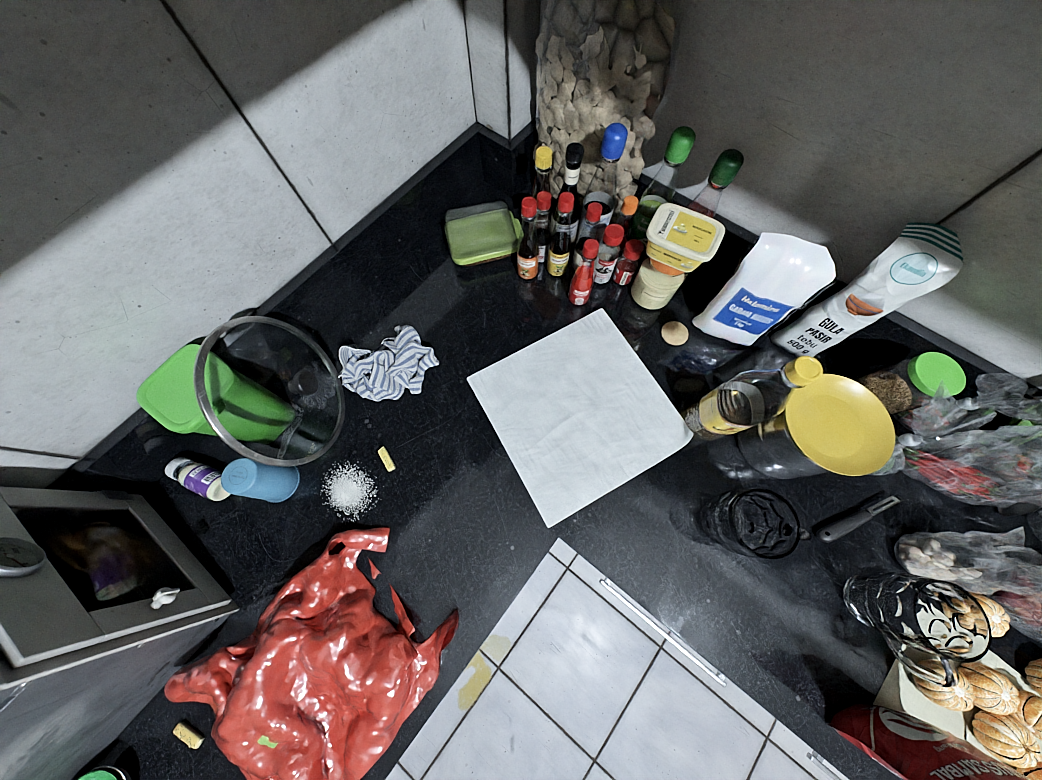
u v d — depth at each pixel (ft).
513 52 1.954
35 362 1.390
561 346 2.301
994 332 1.732
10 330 1.285
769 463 1.903
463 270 2.498
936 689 1.608
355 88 1.707
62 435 1.610
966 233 1.534
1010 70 1.176
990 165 1.353
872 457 1.631
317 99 1.610
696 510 1.981
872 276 1.667
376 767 1.642
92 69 1.091
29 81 1.020
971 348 1.845
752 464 2.020
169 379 1.647
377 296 2.438
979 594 1.757
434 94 2.057
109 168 1.240
